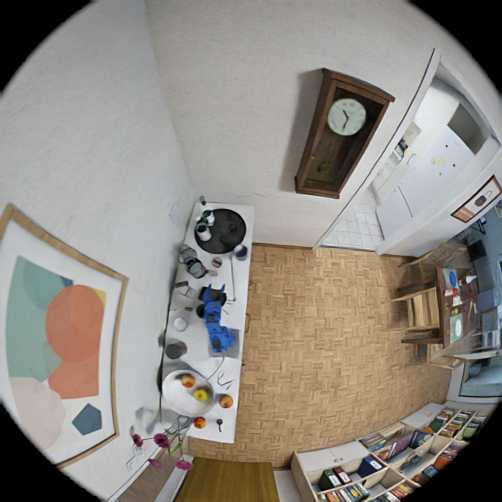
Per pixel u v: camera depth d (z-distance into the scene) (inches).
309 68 16.12
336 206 47.90
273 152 33.73
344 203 46.02
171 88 19.93
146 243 26.54
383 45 7.45
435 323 32.56
